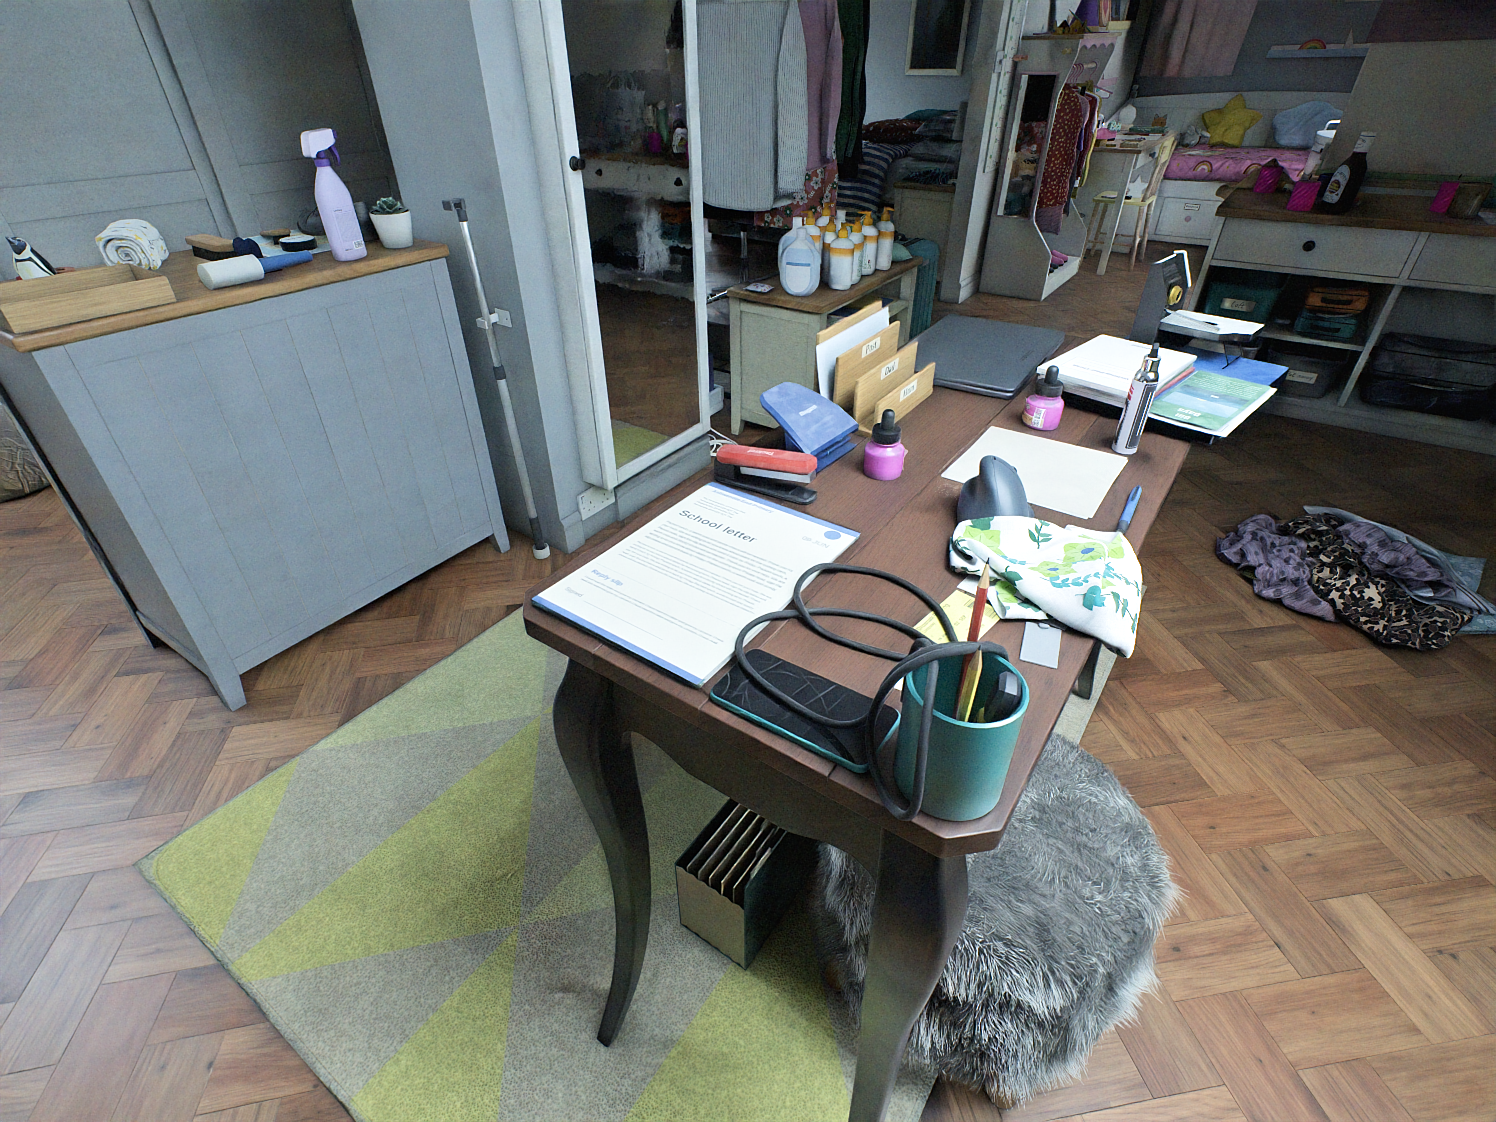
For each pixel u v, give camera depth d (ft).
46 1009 4.104
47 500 8.510
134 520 4.910
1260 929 4.384
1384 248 8.692
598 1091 3.716
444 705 5.838
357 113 9.960
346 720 5.752
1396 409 9.533
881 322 3.858
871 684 2.182
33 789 5.277
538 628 2.426
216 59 8.622
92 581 7.253
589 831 4.903
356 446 5.968
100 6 7.845
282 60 9.123
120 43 8.041
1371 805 5.074
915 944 2.122
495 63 5.370
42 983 4.214
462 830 4.922
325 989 4.127
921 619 2.422
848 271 8.538
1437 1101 3.714
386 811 5.050
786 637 2.354
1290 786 5.196
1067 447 3.398
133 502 4.873
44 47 7.620
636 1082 3.745
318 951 4.295
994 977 2.992
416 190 6.292
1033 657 2.262
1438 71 9.116
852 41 9.848
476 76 5.354
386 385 6.010
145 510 4.941
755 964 4.201
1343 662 6.198
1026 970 2.960
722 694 2.111
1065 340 4.585
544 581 2.607
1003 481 2.719
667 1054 3.842
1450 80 9.097
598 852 4.778
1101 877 3.133
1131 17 17.567
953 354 4.229
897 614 2.444
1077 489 3.087
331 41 9.475
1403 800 5.107
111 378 4.587
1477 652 6.291
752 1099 3.682
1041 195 13.841
